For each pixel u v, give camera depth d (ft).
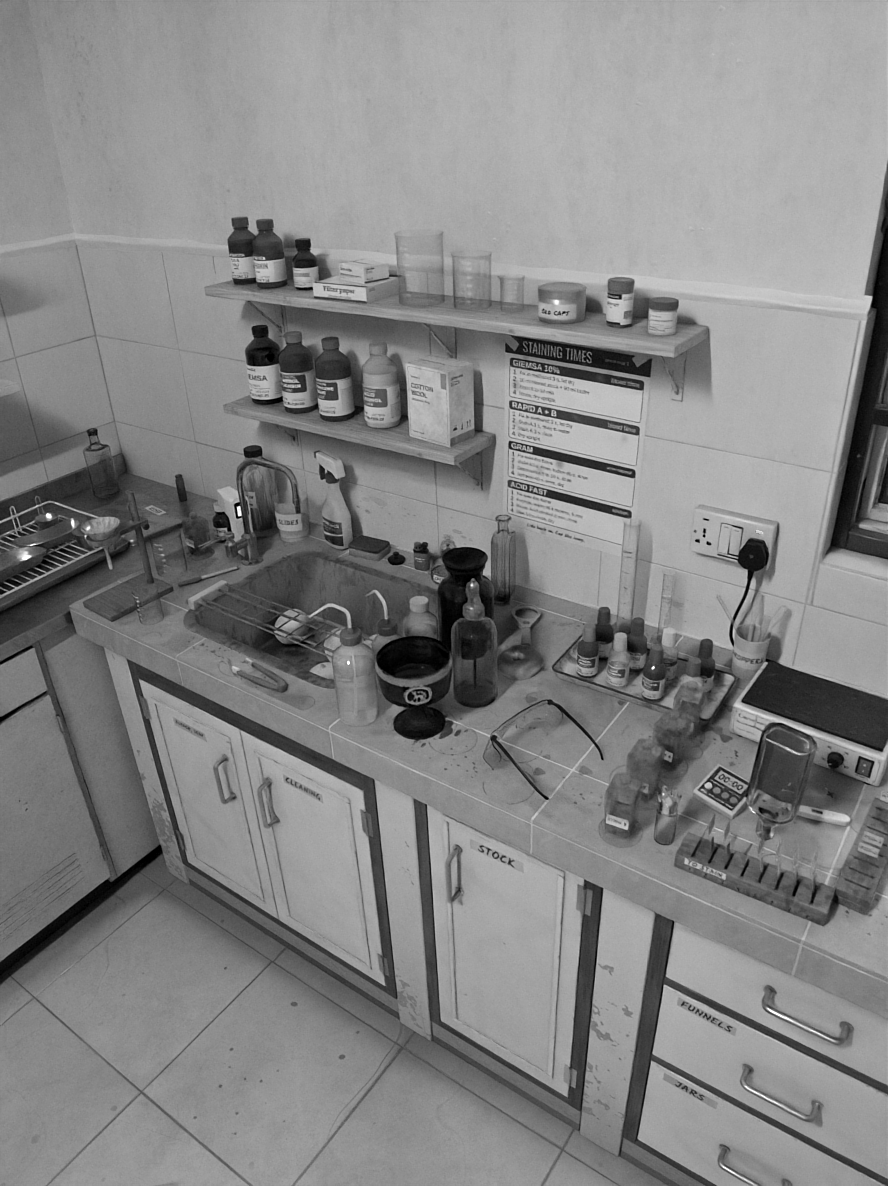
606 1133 5.445
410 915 5.624
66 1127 5.747
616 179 4.636
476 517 6.217
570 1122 5.664
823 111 3.942
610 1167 5.456
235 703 5.397
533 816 4.265
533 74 4.636
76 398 7.914
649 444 5.185
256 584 6.437
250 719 5.702
